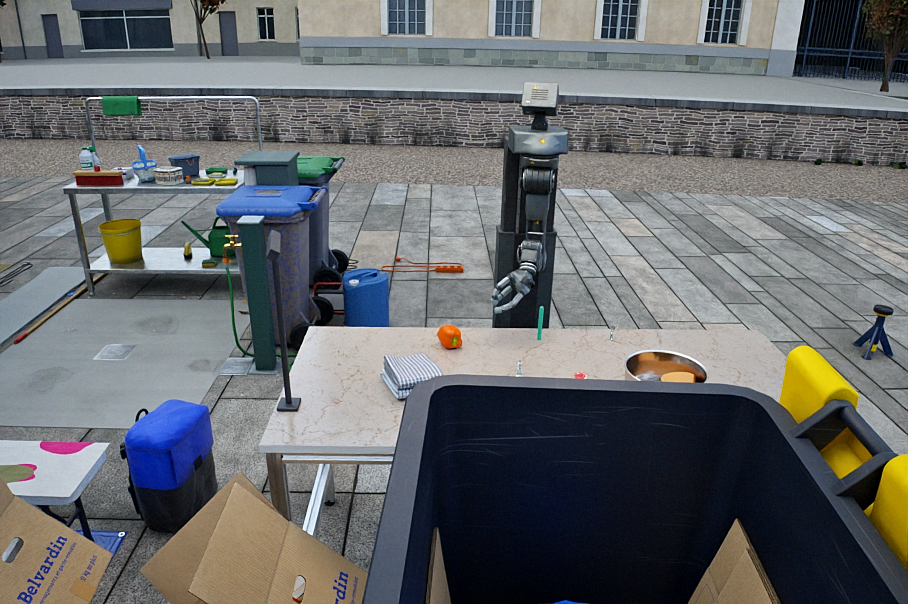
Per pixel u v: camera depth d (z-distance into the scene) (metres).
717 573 1.388
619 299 4.731
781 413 1.297
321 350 2.210
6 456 2.190
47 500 2.023
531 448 1.432
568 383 1.398
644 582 1.547
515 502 1.484
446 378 1.410
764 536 1.258
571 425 1.408
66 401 3.311
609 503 1.473
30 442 2.270
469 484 1.473
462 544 1.531
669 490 1.454
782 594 1.163
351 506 2.656
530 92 2.232
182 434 2.355
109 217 4.860
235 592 1.397
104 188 4.289
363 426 1.799
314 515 2.278
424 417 1.269
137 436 2.289
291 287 3.724
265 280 3.479
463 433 1.428
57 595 1.581
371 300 3.935
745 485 1.366
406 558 0.943
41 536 1.662
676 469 1.434
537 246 2.274
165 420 2.371
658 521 1.484
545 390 1.382
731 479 1.411
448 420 1.411
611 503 1.473
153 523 2.449
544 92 2.222
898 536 0.979
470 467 1.457
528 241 2.288
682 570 1.530
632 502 1.469
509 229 2.595
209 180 4.462
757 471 1.318
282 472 1.759
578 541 1.514
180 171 4.389
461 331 2.366
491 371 2.098
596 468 1.442
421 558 1.127
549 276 2.678
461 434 1.429
